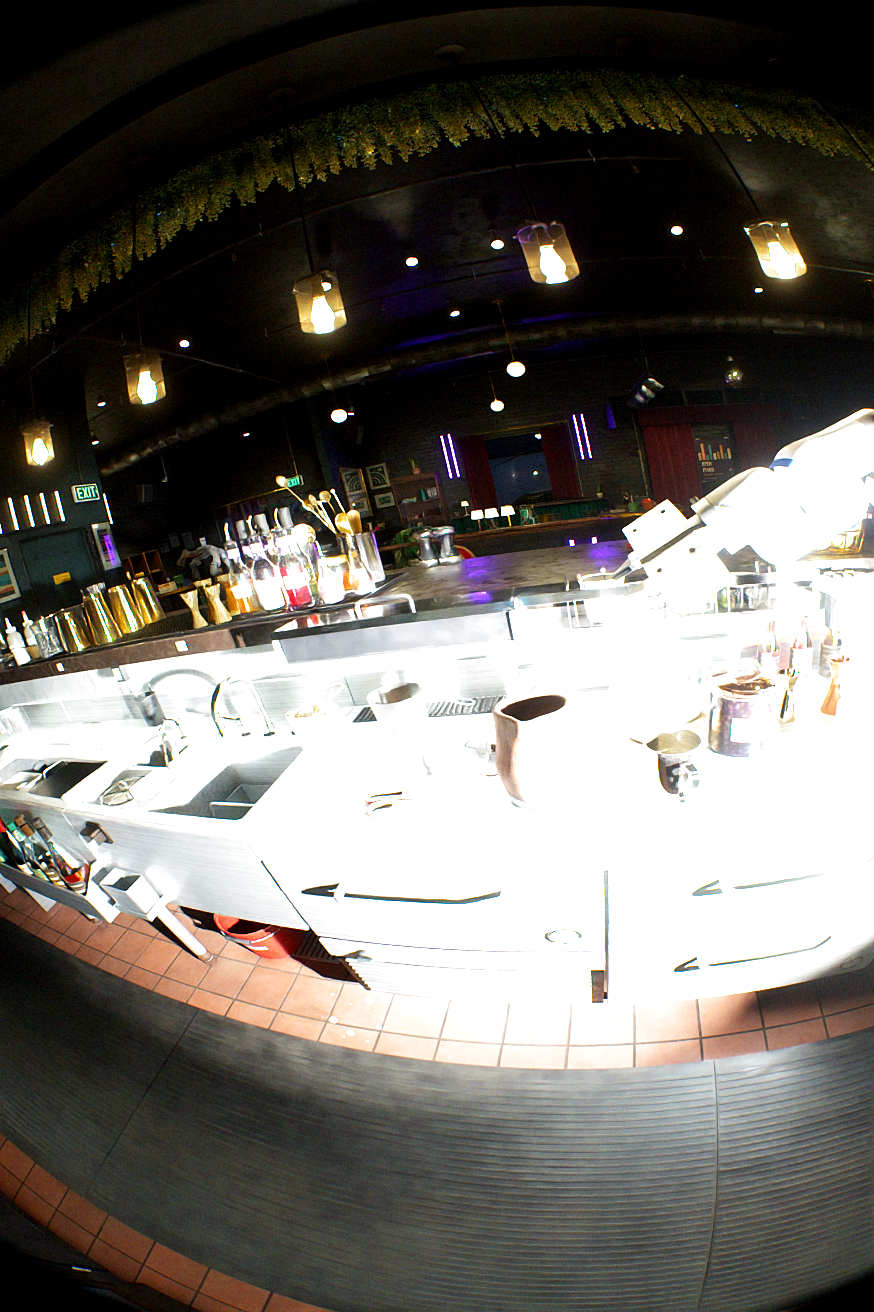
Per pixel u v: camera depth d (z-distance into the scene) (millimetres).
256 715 1238
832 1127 376
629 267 2957
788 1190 257
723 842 552
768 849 547
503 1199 421
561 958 727
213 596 1069
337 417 4794
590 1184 432
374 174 1428
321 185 1446
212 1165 467
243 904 821
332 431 6629
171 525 7595
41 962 1084
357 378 4847
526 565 1131
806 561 764
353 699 1187
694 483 6678
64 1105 522
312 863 702
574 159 1303
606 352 5872
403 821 708
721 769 678
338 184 1470
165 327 2716
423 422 7151
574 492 7186
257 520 1075
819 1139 360
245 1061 819
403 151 825
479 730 958
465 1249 282
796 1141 382
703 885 595
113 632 1264
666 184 1550
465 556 3474
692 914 627
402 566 4275
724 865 572
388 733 790
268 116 635
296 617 1000
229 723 1213
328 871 707
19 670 1286
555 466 7053
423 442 7304
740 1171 360
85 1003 941
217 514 8369
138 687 1342
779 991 805
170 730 1231
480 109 626
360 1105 701
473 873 652
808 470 417
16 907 1371
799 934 626
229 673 1244
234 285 2416
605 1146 527
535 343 4378
